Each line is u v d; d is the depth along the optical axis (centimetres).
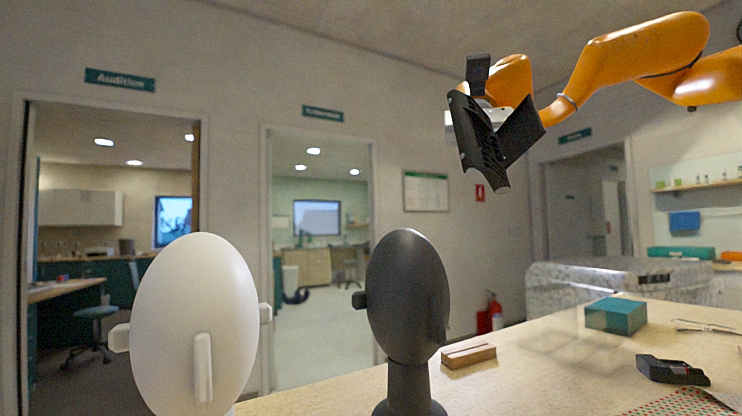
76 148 391.7
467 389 47.4
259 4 195.1
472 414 40.6
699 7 200.5
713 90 41.4
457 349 58.1
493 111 40.9
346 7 201.3
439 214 275.9
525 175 345.8
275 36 211.2
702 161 207.3
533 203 341.2
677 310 83.4
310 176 648.3
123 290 443.1
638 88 244.8
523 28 226.7
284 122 210.5
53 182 451.5
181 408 21.9
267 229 203.7
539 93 332.9
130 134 349.9
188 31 183.5
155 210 527.4
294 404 44.5
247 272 28.8
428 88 280.2
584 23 220.7
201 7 188.0
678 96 48.8
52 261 403.9
